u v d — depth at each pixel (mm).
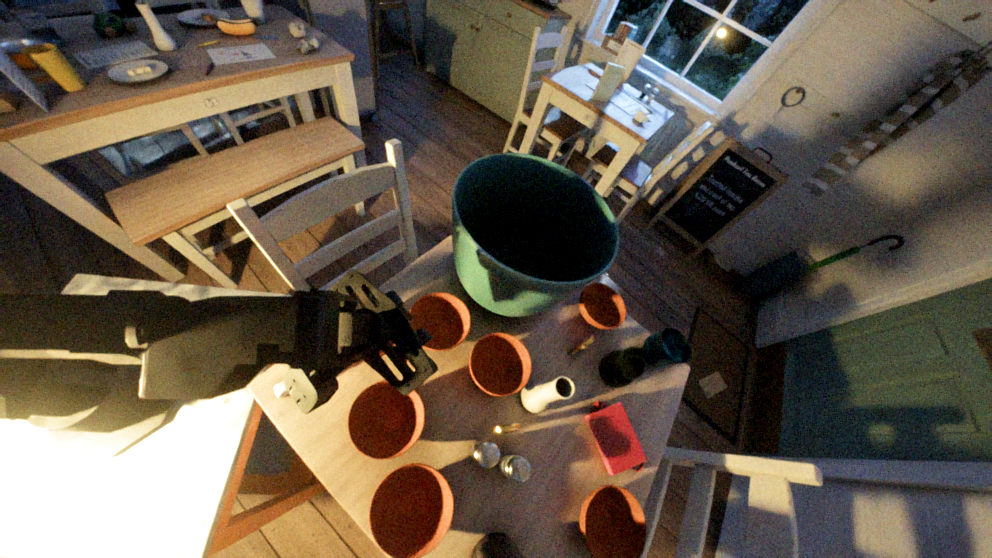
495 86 2295
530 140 1701
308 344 160
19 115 557
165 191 861
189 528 350
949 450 709
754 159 1491
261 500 853
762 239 1921
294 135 1140
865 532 752
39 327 136
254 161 1017
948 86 979
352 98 1206
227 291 534
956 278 965
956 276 968
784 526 391
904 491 738
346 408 436
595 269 463
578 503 440
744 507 1112
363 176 567
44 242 1064
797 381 1354
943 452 718
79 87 639
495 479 433
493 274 386
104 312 144
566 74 1471
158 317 143
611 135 1376
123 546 321
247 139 1665
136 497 350
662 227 2205
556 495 439
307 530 844
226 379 159
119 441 370
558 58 1669
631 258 1908
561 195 550
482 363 517
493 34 2013
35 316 138
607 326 606
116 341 139
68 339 136
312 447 397
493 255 660
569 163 2352
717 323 1786
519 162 513
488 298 463
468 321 513
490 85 2319
